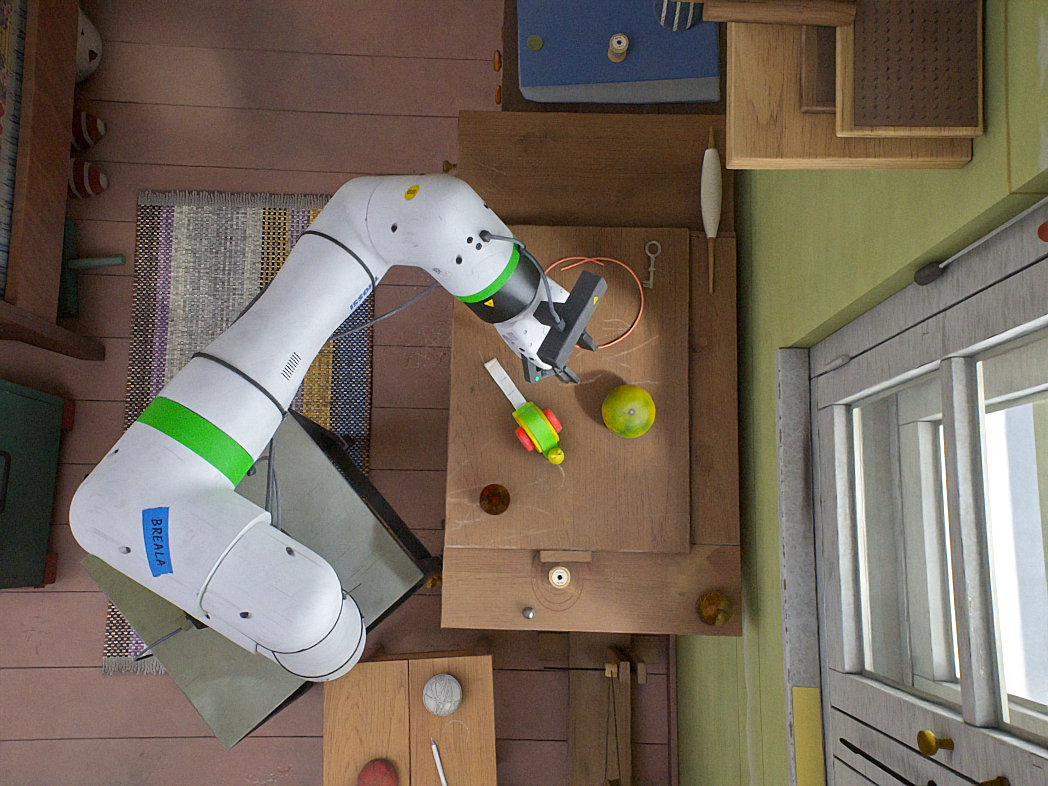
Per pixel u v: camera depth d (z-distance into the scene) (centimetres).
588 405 139.0
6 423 189.4
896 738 97.3
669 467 137.7
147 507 89.7
